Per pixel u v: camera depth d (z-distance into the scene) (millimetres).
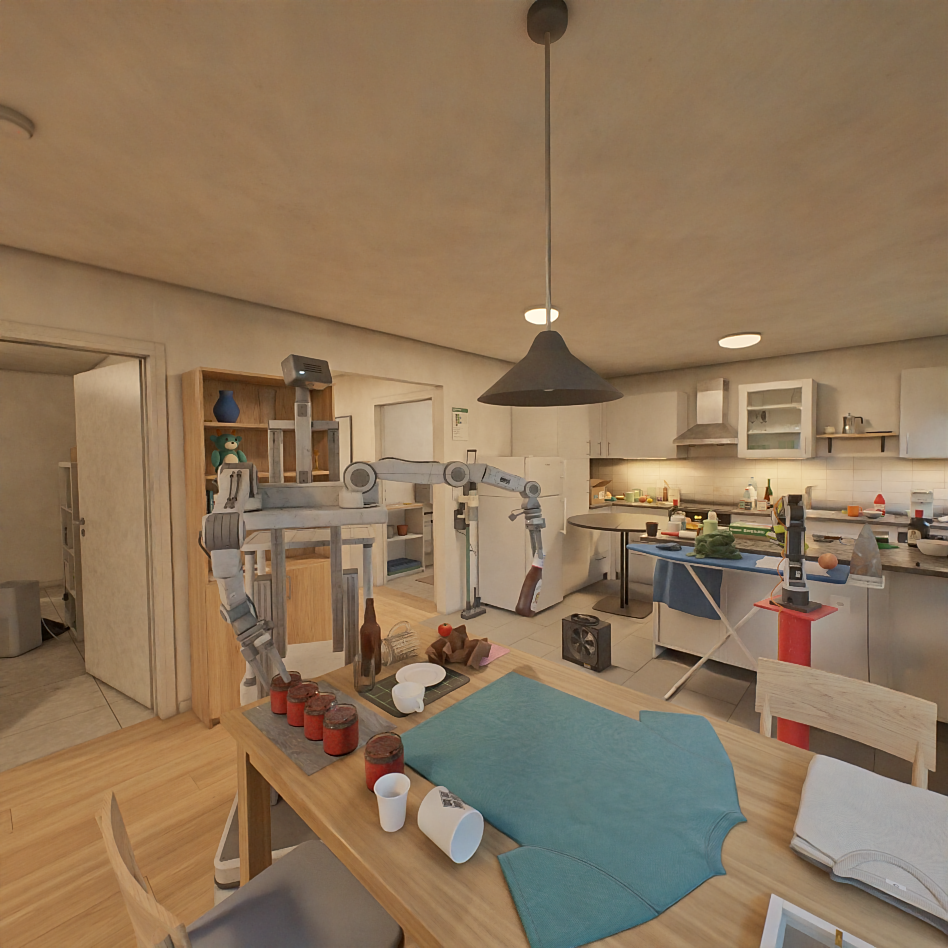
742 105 1295
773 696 1427
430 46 1099
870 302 3023
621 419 5478
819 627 2665
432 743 1147
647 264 2381
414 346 3895
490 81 1203
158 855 1704
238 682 2575
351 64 1147
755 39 1088
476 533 4514
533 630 3843
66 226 1935
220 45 1091
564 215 1883
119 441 2772
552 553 4333
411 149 1468
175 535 2622
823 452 4469
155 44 1086
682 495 5362
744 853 830
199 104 1273
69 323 2271
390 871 800
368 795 980
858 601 2543
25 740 2407
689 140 1438
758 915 718
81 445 3069
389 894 768
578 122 1355
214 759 2243
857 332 3785
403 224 1945
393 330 3594
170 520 2603
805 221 1951
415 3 994
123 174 1584
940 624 2329
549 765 1062
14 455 5055
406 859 824
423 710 1304
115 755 2280
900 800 911
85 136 1395
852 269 2471
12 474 5046
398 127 1369
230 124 1350
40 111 1293
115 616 2886
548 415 4583
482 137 1416
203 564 2464
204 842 1760
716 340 4012
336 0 985
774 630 2817
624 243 2140
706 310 3161
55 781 2100
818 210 1863
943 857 782
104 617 2973
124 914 1486
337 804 955
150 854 1709
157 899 1534
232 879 1417
